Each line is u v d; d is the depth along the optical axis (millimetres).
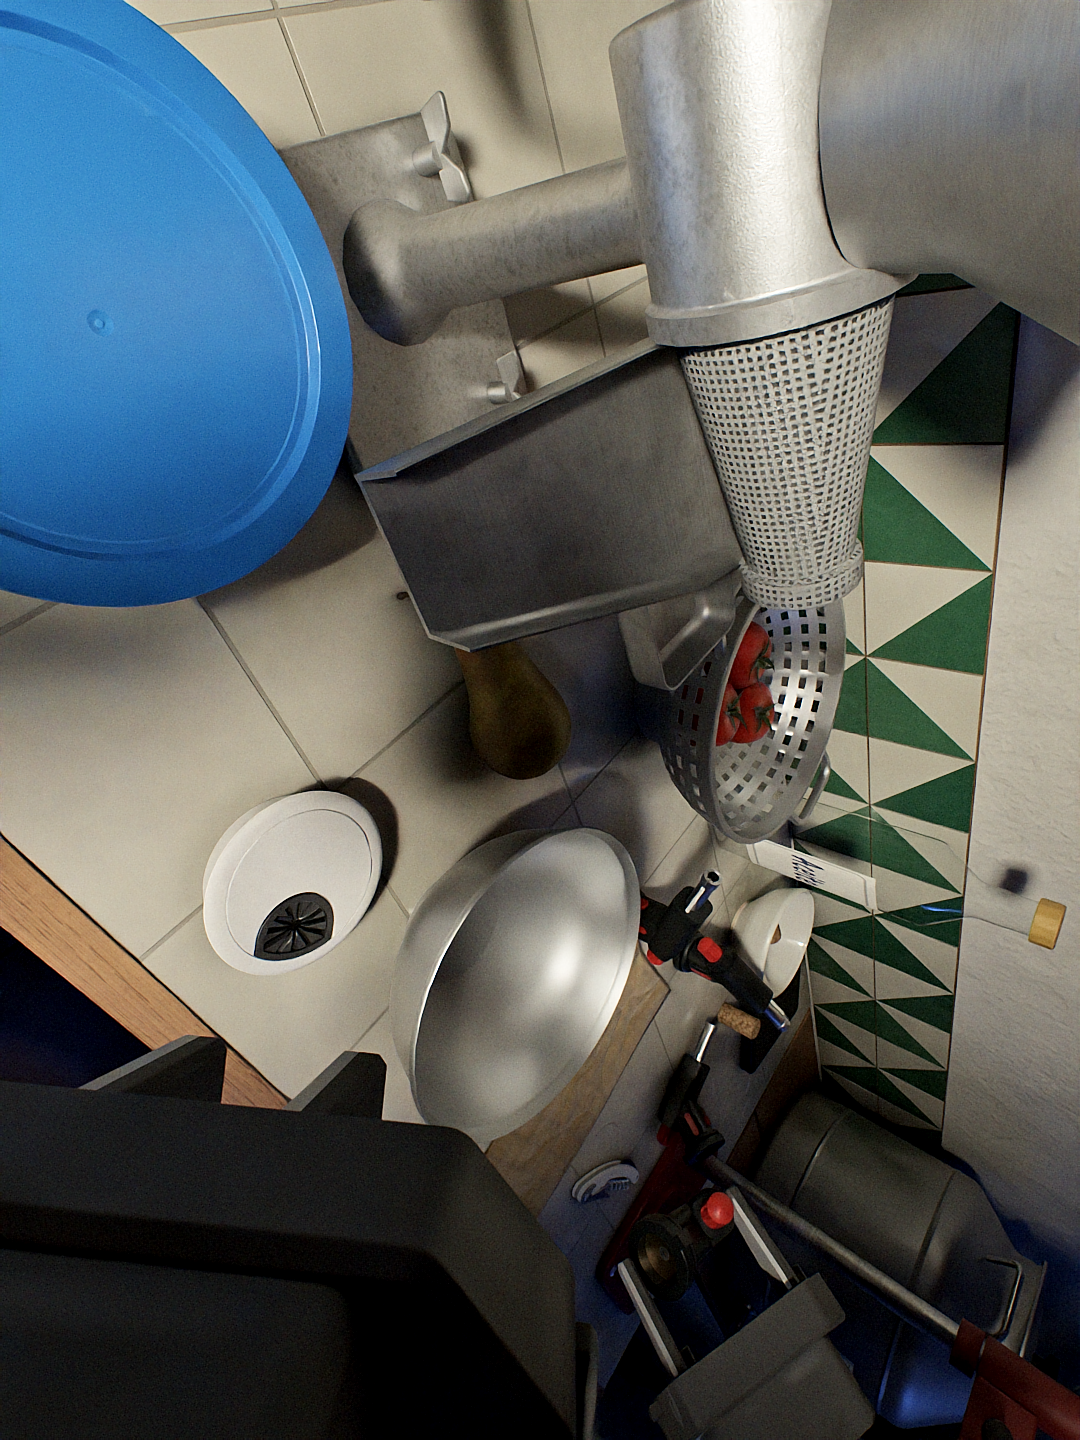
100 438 214
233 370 237
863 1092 1230
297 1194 72
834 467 258
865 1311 946
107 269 206
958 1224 971
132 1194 70
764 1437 378
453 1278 66
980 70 143
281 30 286
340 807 363
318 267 246
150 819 317
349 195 311
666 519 298
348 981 423
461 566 257
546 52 381
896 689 676
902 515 570
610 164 242
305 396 257
